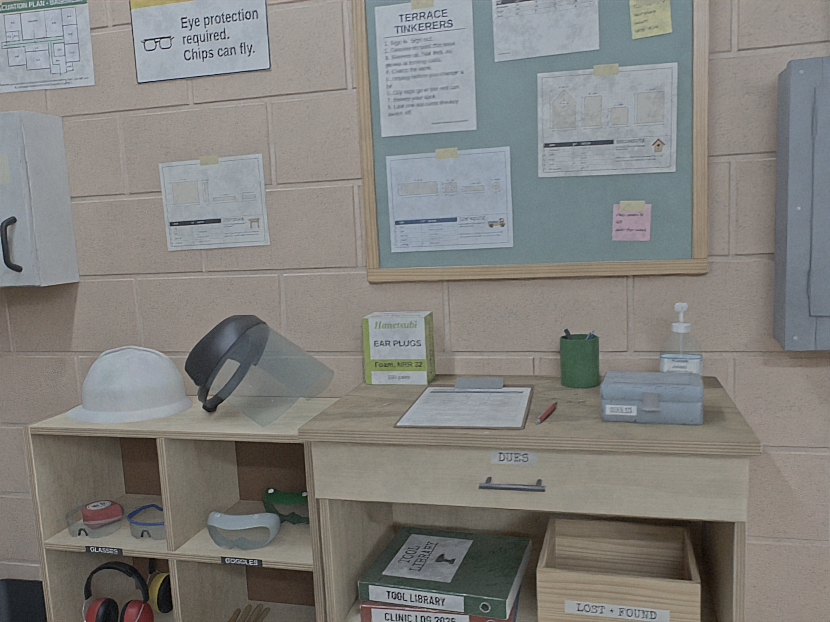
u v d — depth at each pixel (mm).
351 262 1683
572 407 1322
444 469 1246
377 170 1624
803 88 1298
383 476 1277
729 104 1438
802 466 1500
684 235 1482
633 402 1201
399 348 1561
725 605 1258
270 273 1743
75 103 1806
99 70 1776
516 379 1570
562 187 1529
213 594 1709
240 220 1737
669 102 1452
